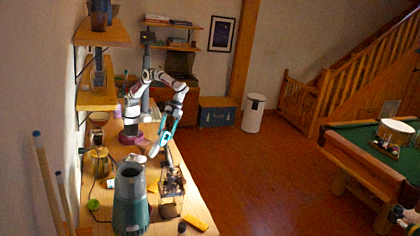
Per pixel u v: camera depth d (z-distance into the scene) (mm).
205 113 4002
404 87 4931
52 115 652
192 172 3041
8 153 332
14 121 362
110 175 1401
